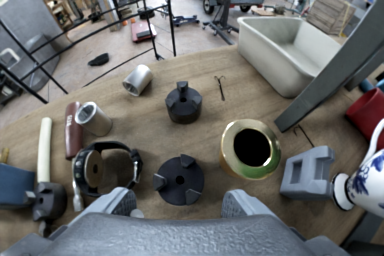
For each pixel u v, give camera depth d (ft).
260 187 0.472
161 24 7.887
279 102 0.681
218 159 0.543
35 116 0.712
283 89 0.651
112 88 0.784
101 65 5.836
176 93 0.625
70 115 0.577
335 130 0.570
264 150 0.426
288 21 0.845
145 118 0.659
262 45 0.657
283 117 0.544
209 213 0.439
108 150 0.577
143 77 0.684
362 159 0.463
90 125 0.516
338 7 3.668
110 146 0.518
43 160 0.495
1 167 0.328
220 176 0.507
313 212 0.391
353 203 0.321
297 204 0.419
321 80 0.325
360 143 0.511
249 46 0.767
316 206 0.401
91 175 0.420
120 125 0.644
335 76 0.277
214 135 0.598
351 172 0.442
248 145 0.527
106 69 5.615
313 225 0.365
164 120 0.648
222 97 0.704
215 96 0.713
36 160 0.545
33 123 0.680
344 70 0.246
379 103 0.379
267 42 0.593
